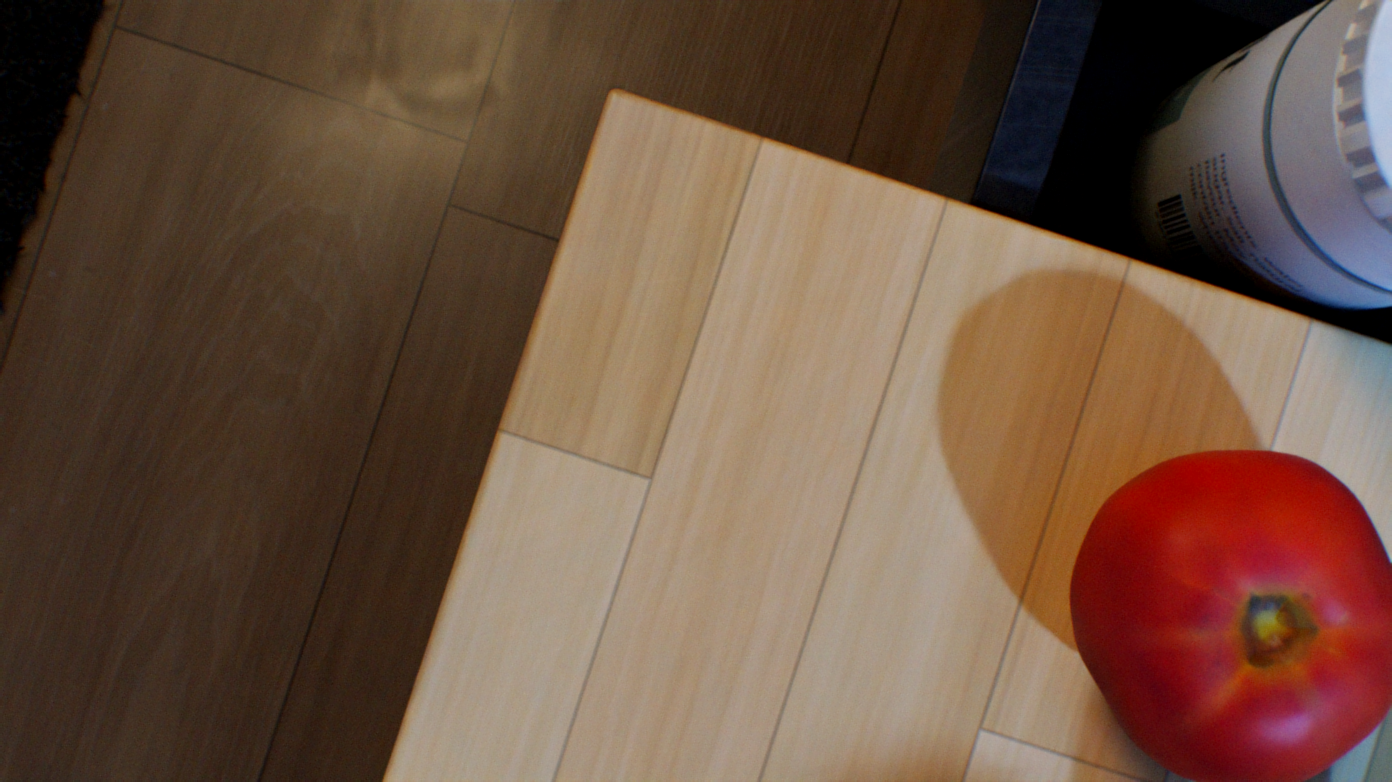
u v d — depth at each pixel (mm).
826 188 445
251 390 1338
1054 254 447
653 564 443
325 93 1342
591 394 442
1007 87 464
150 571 1335
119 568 1334
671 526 443
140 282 1335
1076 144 541
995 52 503
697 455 443
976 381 446
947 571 446
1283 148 412
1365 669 395
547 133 1348
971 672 446
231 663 1337
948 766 446
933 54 1361
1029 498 447
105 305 1334
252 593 1338
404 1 1344
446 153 1345
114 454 1334
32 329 1332
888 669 445
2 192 1315
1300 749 395
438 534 1344
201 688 1336
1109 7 541
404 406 1343
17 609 1331
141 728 1334
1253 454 408
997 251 447
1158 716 400
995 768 446
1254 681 393
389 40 1344
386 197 1343
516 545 442
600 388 443
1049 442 447
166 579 1335
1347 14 390
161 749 1334
